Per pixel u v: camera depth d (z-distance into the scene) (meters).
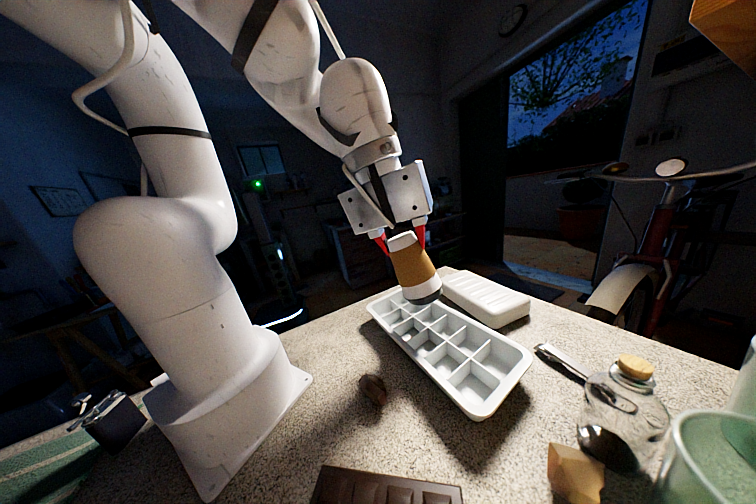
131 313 0.156
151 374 1.576
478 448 0.173
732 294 1.046
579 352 0.243
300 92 0.208
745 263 0.991
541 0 1.375
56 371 1.359
